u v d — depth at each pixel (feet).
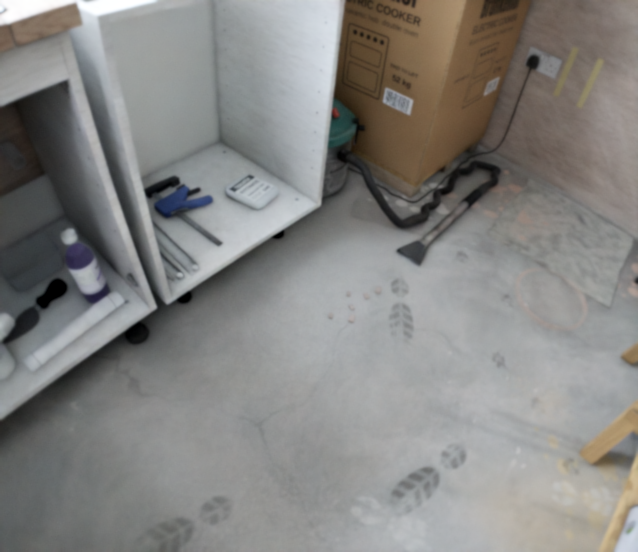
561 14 4.815
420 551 2.958
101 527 2.816
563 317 4.570
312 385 3.795
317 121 3.954
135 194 2.715
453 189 5.875
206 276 3.819
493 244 5.226
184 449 3.298
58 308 3.389
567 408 3.839
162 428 3.387
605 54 4.735
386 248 4.993
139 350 3.830
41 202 3.826
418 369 3.998
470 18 3.964
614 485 3.356
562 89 5.366
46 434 3.203
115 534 2.801
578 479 3.386
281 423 3.537
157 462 3.200
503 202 5.812
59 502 2.878
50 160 3.315
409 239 5.129
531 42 5.284
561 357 4.219
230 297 4.331
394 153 5.375
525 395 3.903
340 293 4.501
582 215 5.837
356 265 4.776
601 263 5.216
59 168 3.208
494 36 4.665
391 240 5.088
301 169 4.487
